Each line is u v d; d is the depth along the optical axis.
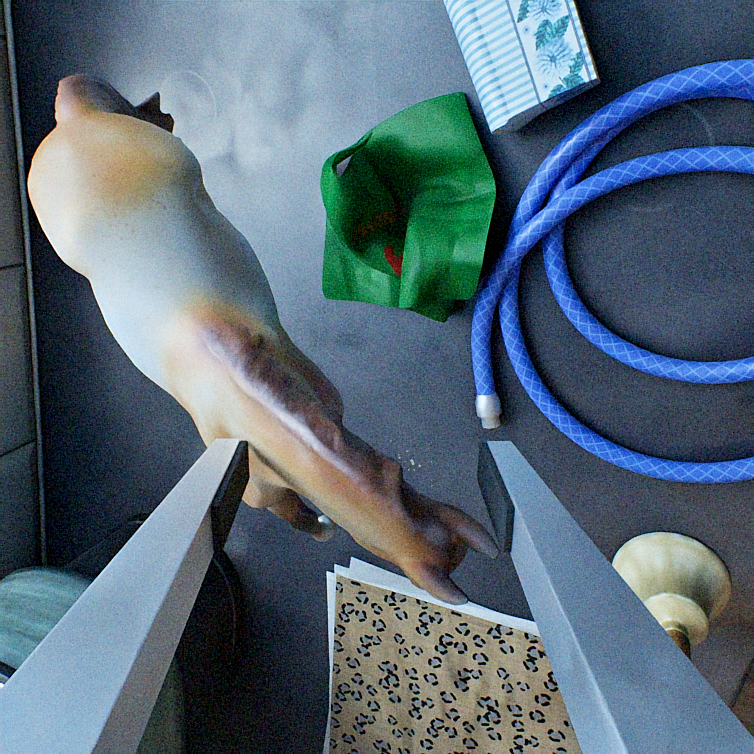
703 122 0.410
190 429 0.646
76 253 0.182
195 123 0.538
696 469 0.466
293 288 0.553
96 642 0.094
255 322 0.178
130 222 0.179
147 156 0.183
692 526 0.493
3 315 0.639
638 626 0.098
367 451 0.142
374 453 0.143
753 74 0.371
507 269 0.453
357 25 0.467
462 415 0.533
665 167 0.411
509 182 0.462
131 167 0.181
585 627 0.098
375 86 0.475
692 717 0.083
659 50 0.407
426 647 0.617
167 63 0.530
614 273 0.456
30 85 0.584
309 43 0.483
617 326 0.466
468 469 0.546
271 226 0.542
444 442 0.547
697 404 0.464
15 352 0.664
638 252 0.446
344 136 0.495
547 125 0.442
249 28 0.496
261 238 0.549
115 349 0.648
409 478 0.570
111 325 0.190
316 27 0.478
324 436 0.142
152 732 0.558
